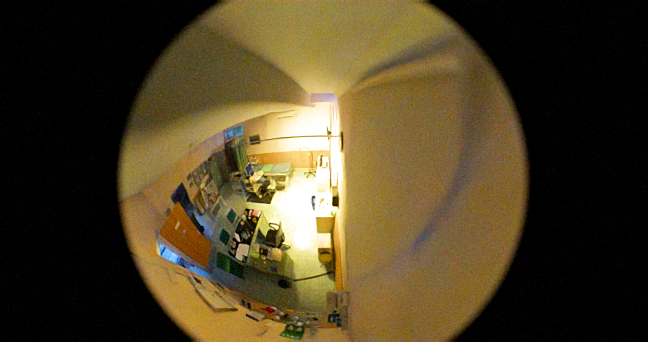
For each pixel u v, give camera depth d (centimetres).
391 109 33.6
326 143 515.5
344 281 106.3
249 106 39.1
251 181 361.6
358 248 75.4
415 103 18.1
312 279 185.2
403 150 31.9
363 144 74.7
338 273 156.6
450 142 9.3
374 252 48.1
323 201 315.4
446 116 7.6
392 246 33.6
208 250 123.9
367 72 38.7
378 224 50.4
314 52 25.0
